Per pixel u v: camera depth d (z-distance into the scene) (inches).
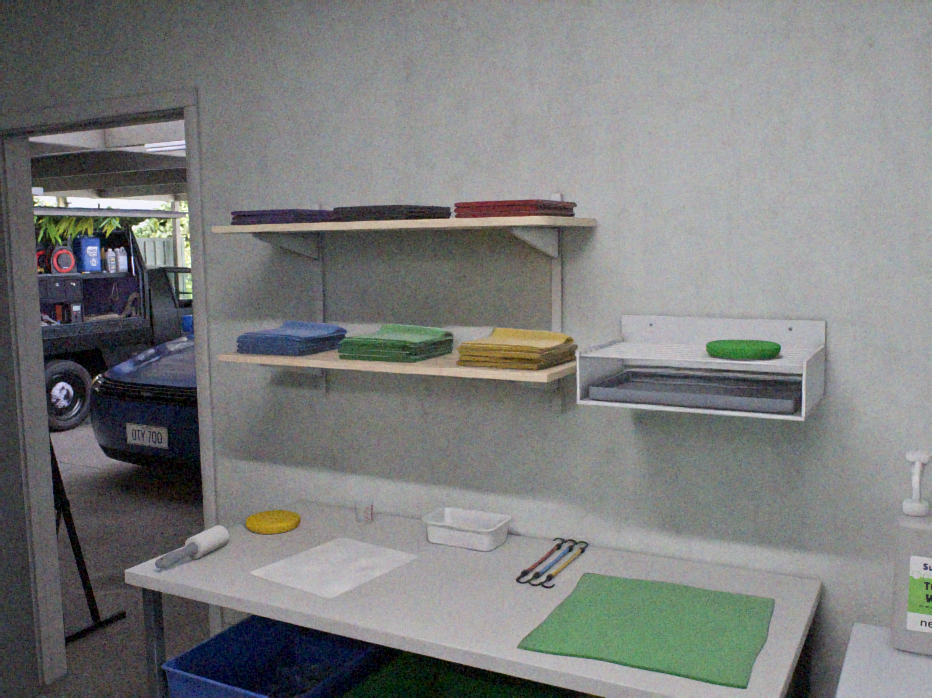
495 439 88.25
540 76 81.86
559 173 82.04
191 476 251.32
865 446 72.21
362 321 94.20
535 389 85.60
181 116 105.35
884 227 69.78
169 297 361.75
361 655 83.21
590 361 73.07
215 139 101.00
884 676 62.16
